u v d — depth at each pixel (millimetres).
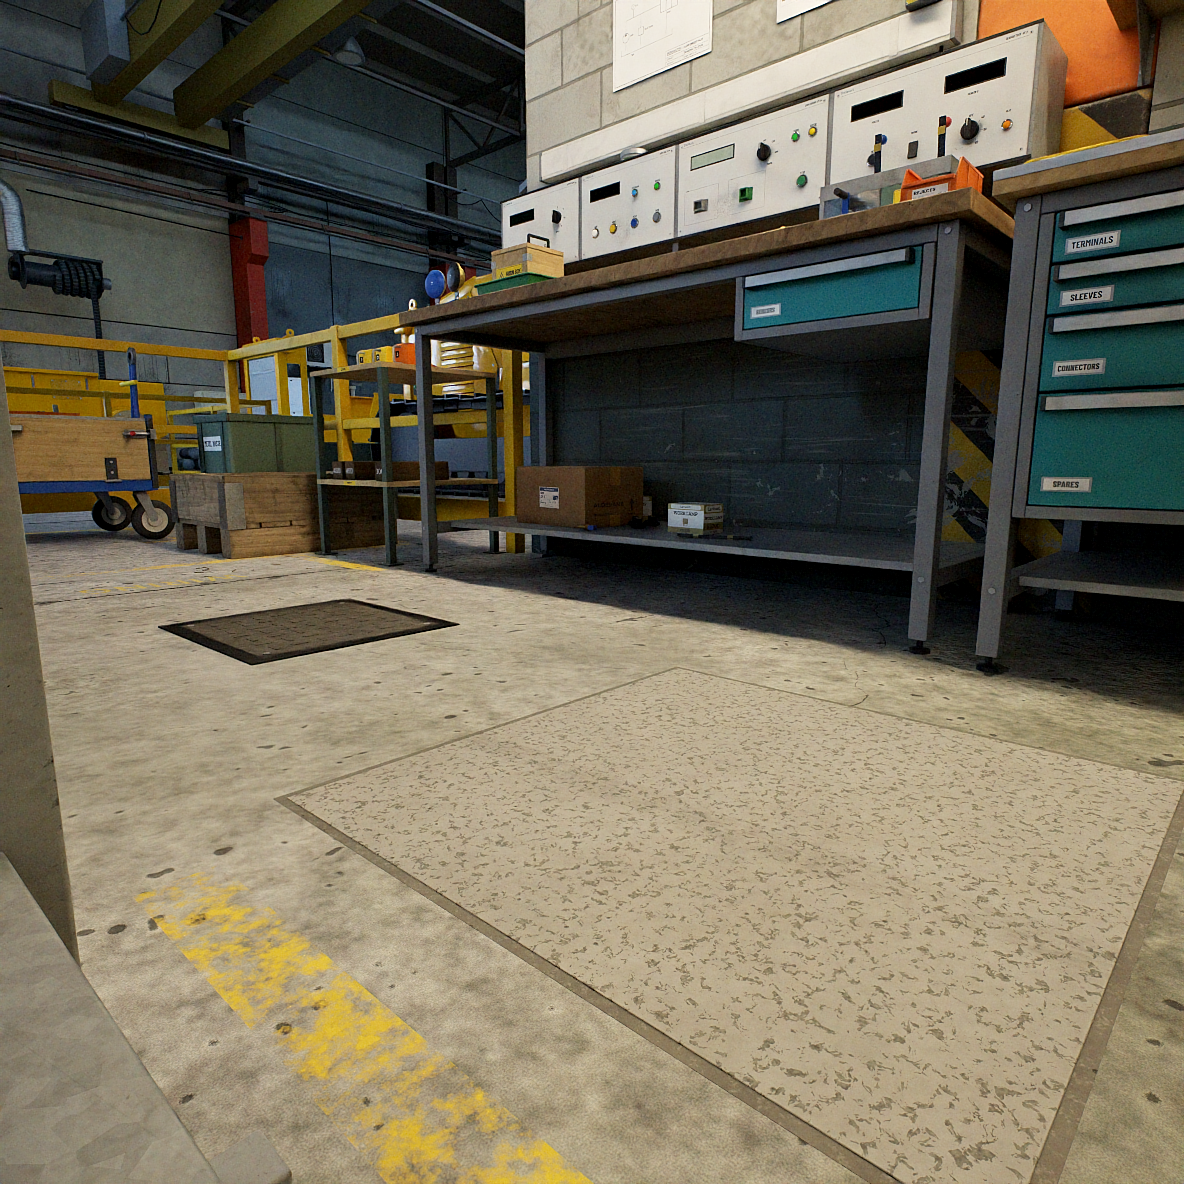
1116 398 1270
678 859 794
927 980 610
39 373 10356
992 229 1546
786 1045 543
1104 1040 549
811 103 2038
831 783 980
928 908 708
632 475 2645
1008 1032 555
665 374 2777
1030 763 1044
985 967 626
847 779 992
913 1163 452
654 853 806
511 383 3214
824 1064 526
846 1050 538
